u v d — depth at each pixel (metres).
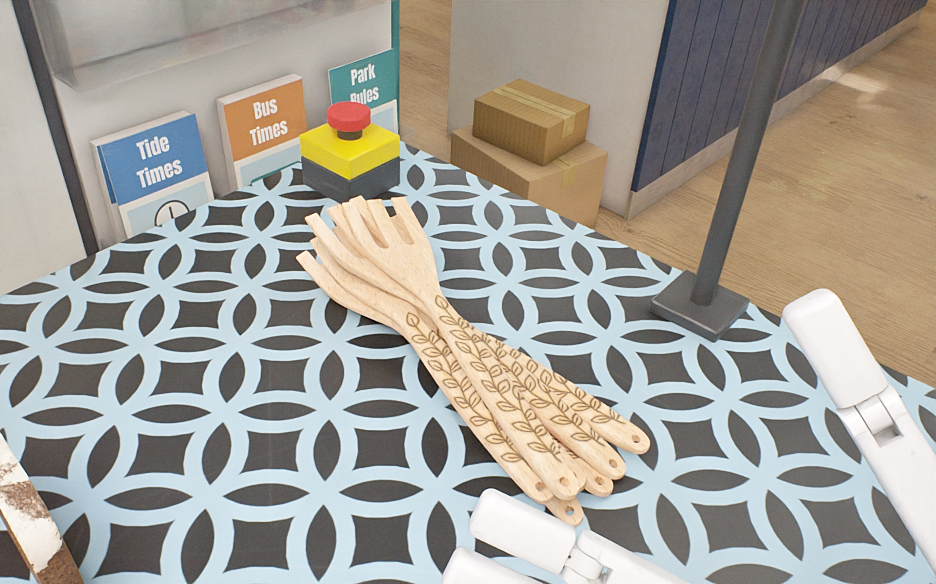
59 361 0.585
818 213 2.228
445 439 0.543
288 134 0.889
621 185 2.129
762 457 0.543
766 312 0.666
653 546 0.484
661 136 2.049
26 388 0.563
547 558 0.233
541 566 0.234
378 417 0.556
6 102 0.658
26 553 0.376
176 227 0.725
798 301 0.213
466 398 0.516
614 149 2.093
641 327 0.644
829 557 0.484
